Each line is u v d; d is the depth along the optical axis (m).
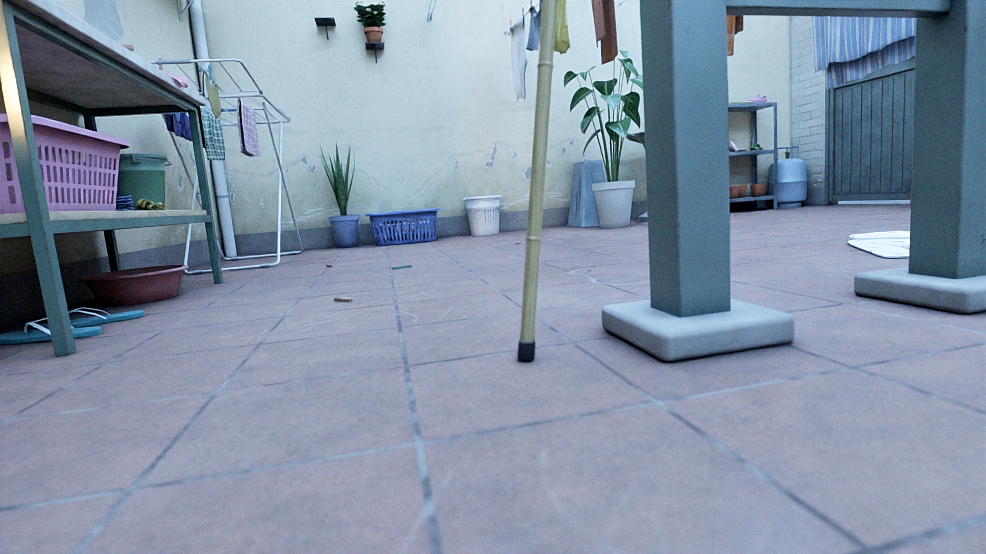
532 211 0.825
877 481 0.445
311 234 4.035
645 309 0.940
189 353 1.079
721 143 0.836
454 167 4.205
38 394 0.874
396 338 1.075
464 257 2.550
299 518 0.461
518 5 4.148
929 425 0.534
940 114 0.977
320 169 3.988
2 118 1.109
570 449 0.550
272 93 3.846
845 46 2.273
